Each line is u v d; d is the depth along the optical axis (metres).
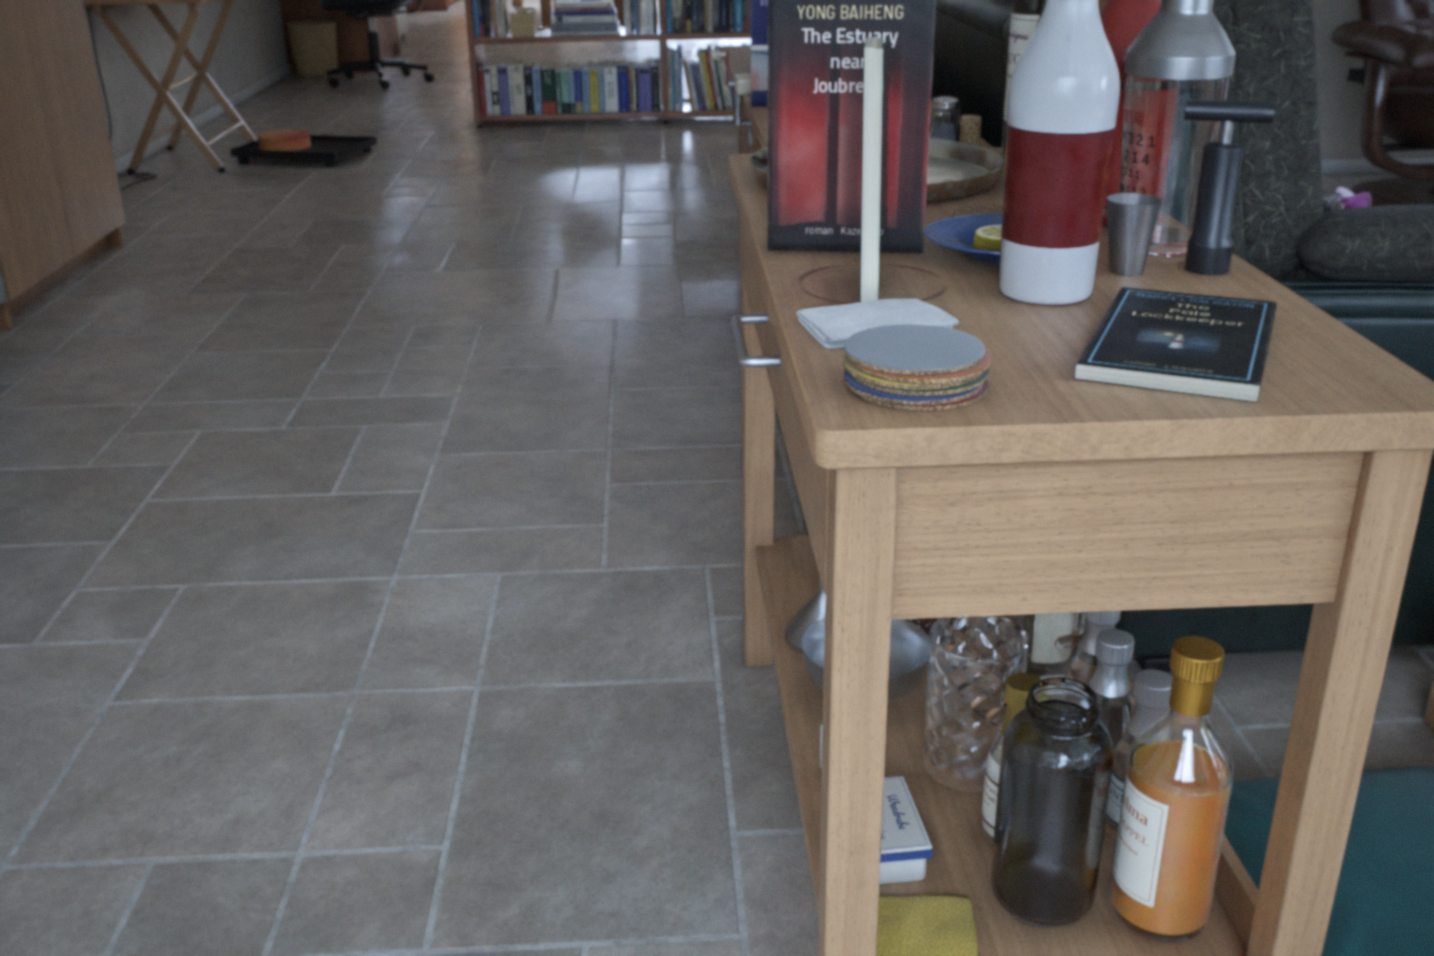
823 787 0.989
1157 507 0.894
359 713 1.796
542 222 4.305
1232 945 1.131
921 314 1.012
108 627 2.011
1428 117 3.999
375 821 1.591
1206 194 1.117
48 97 3.570
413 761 1.698
